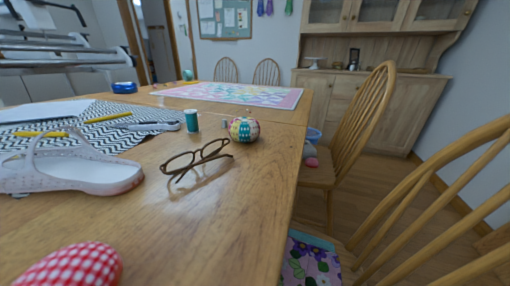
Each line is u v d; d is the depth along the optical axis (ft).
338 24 5.238
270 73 7.261
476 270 0.653
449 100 4.793
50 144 1.167
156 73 14.520
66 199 0.739
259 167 0.989
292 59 7.054
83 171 0.858
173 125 1.412
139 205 0.719
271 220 0.668
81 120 1.602
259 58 7.470
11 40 4.602
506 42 3.592
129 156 1.063
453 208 3.997
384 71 2.137
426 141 5.390
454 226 0.780
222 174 0.922
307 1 5.245
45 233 0.598
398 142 5.770
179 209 0.705
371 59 6.115
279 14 6.530
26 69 4.771
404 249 3.096
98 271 0.432
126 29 9.044
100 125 1.406
